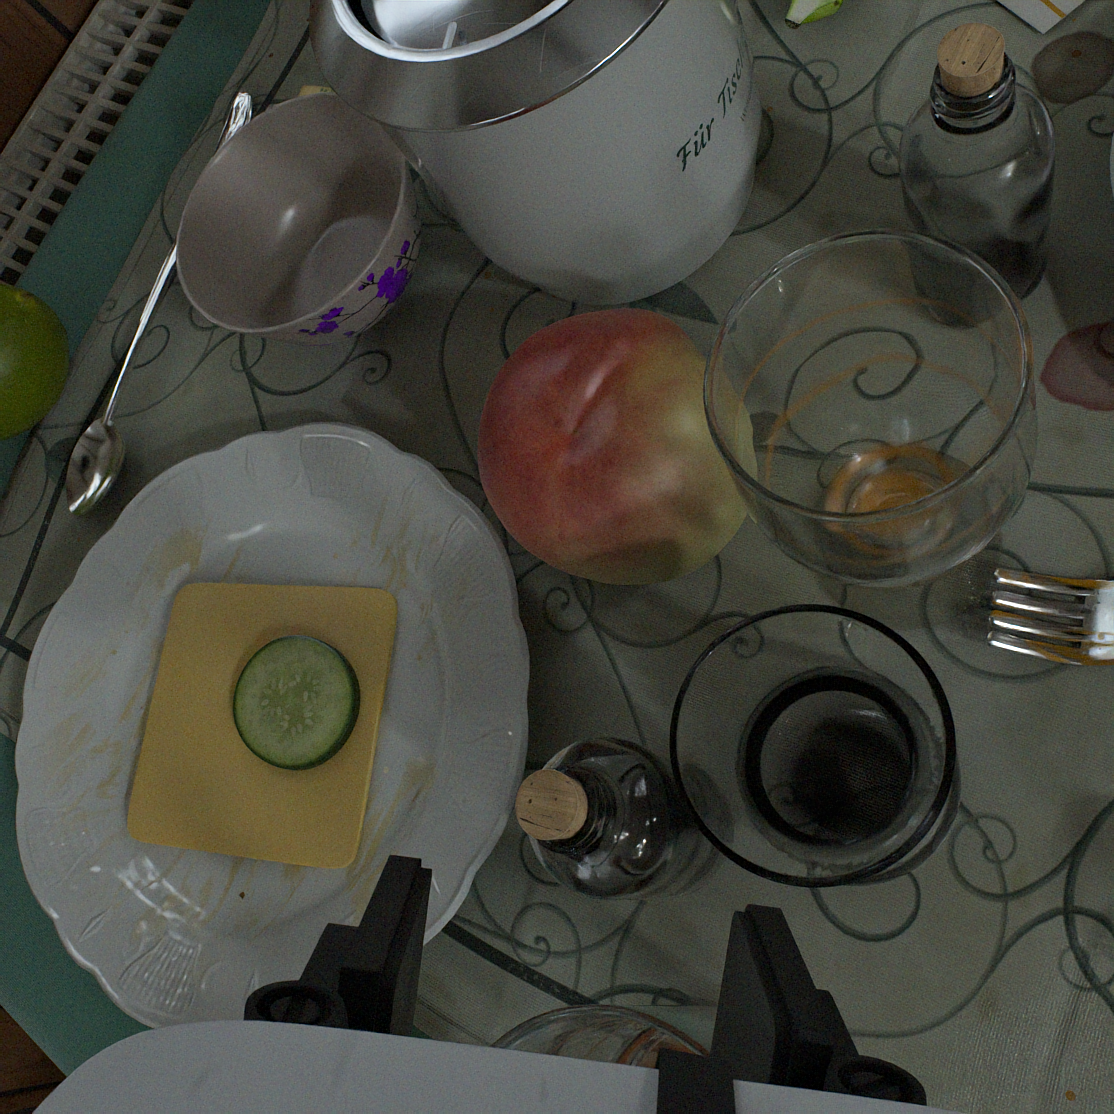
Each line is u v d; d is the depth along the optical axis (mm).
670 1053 104
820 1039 137
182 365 457
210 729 386
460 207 333
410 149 311
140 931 368
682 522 295
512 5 275
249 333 379
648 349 300
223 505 408
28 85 625
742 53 322
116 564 416
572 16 265
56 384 457
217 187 415
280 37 492
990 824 295
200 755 385
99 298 489
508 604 345
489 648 347
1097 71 343
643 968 318
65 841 389
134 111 518
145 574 414
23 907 410
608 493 290
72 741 403
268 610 393
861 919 300
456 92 276
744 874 315
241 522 406
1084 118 340
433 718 359
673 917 319
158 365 462
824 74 380
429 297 418
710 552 313
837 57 380
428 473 370
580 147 294
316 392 426
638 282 361
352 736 366
